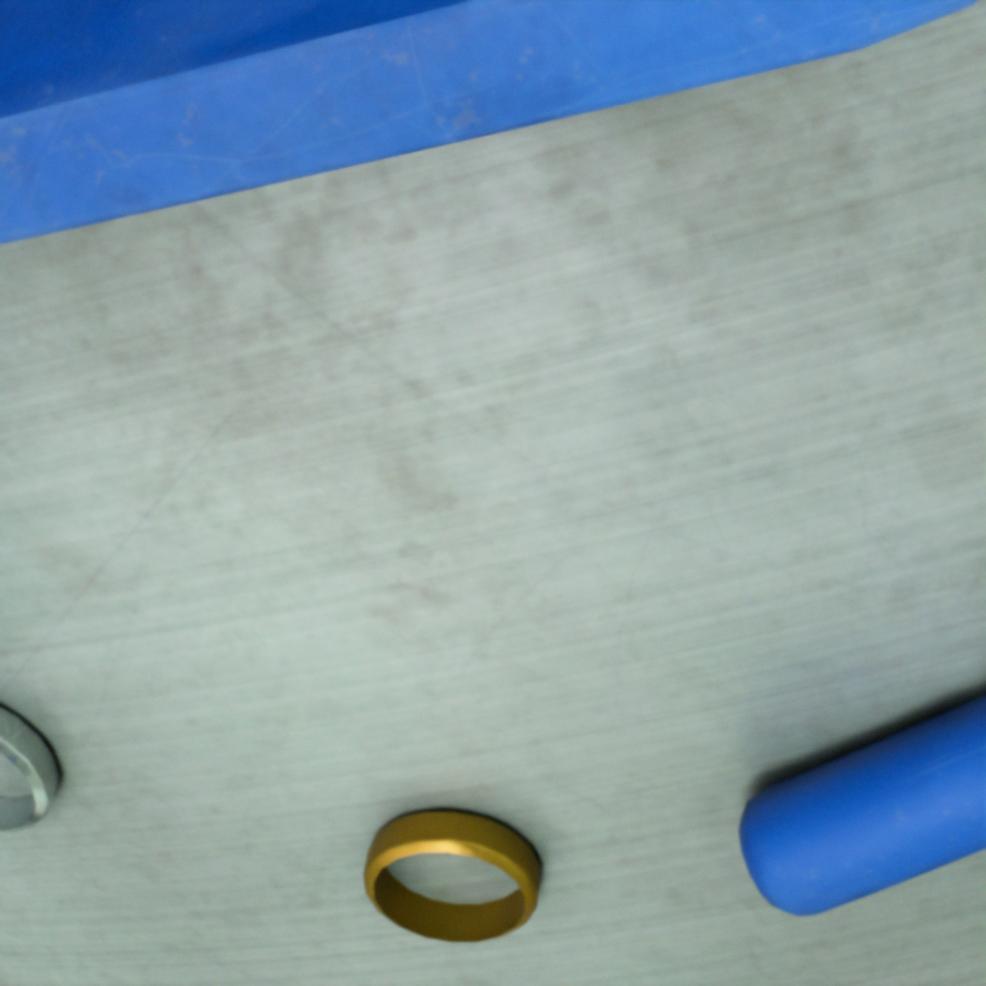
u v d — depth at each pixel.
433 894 0.201
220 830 0.199
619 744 0.188
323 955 0.208
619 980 0.206
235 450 0.176
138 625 0.187
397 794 0.194
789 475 0.172
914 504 0.173
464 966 0.207
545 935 0.203
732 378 0.168
